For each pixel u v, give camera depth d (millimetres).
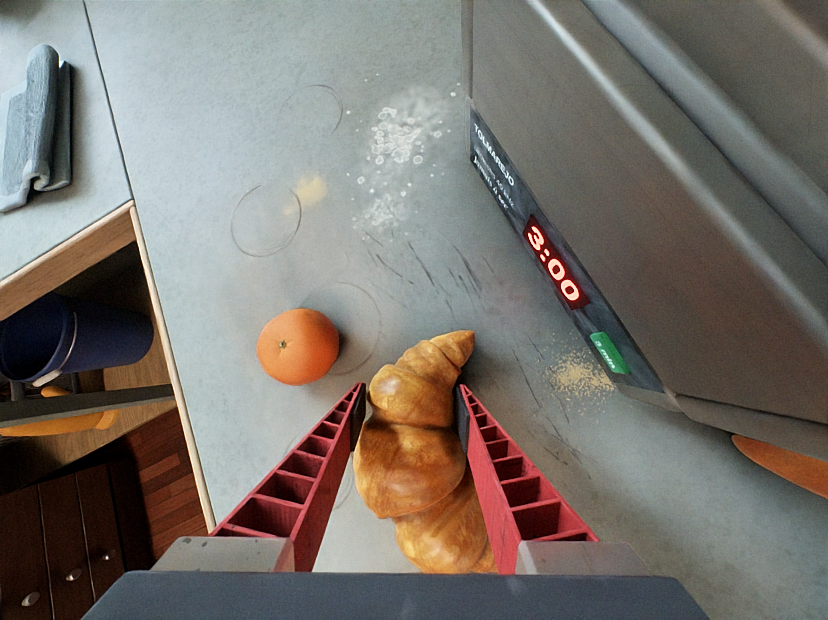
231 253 236
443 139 218
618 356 133
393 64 239
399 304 202
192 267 242
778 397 70
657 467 158
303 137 243
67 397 671
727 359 79
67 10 343
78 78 316
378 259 211
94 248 290
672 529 152
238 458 204
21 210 296
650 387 122
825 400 60
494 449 111
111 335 928
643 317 104
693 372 94
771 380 70
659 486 156
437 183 212
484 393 181
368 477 136
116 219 273
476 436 118
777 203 61
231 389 215
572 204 111
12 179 301
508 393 178
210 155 260
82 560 952
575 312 157
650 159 71
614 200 89
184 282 240
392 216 215
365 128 233
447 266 200
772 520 145
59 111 303
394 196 217
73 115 306
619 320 123
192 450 212
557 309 181
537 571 61
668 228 76
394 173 221
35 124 278
